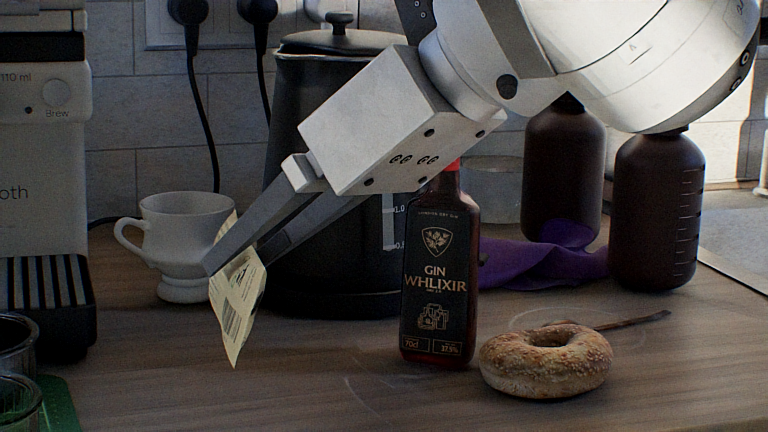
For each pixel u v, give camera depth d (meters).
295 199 0.732
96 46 1.253
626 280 1.127
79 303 0.919
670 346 1.001
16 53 0.868
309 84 1.020
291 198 0.727
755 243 1.435
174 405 0.864
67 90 0.877
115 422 0.835
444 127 0.702
